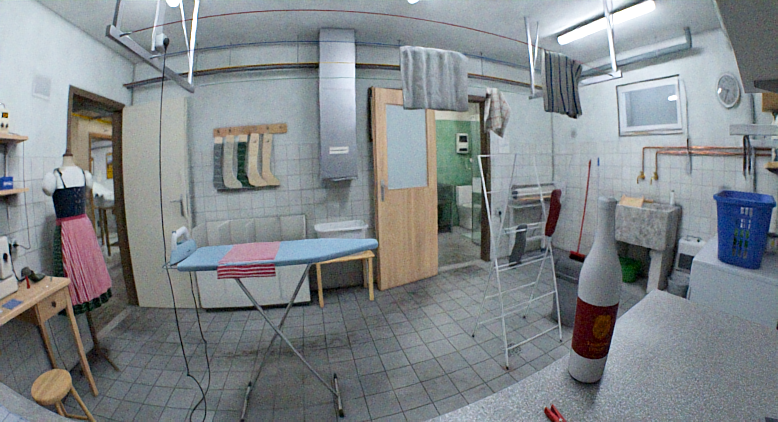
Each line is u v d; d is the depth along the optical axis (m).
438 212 6.285
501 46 3.208
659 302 0.526
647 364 0.350
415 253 3.408
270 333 2.280
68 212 1.118
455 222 6.433
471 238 5.215
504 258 4.012
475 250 4.519
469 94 3.687
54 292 0.814
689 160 1.959
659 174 2.403
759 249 0.471
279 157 3.034
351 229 2.872
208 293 2.491
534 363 1.722
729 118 1.402
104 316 1.949
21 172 0.778
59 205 1.047
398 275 3.305
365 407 1.505
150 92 2.483
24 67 0.689
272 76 2.940
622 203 2.810
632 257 2.810
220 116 2.794
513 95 3.917
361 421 1.395
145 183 2.326
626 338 0.446
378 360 1.969
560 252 3.977
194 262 1.186
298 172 3.109
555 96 1.374
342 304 2.891
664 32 1.911
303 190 3.139
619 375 0.358
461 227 6.241
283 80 2.982
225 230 2.730
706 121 1.704
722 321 0.330
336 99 2.791
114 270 3.243
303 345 2.140
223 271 1.182
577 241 3.785
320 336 2.285
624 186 2.938
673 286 1.757
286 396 1.554
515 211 4.050
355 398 1.581
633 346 0.414
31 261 0.845
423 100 1.452
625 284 2.536
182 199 2.460
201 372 1.627
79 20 1.182
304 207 3.154
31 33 0.685
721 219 0.693
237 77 2.818
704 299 0.733
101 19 1.355
